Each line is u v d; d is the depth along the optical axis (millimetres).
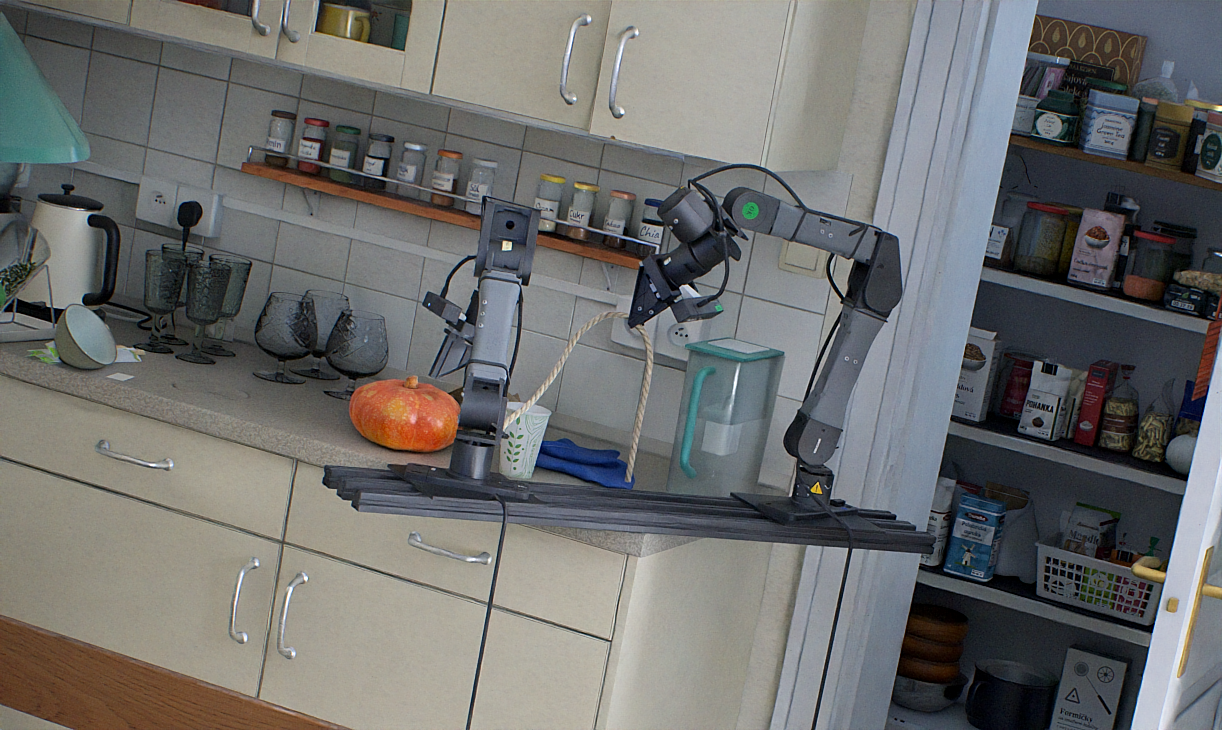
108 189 5510
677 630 4764
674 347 5046
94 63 5487
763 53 4597
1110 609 5917
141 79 5450
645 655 4666
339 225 5307
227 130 5390
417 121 5232
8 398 4966
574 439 5129
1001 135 5024
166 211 5418
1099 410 5946
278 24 4938
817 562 5017
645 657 4668
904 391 4947
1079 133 5857
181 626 4886
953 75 4820
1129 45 5881
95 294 5238
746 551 4960
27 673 3588
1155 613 5911
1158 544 6077
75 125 2496
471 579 4655
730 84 4623
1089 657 6050
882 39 4875
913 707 6141
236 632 4844
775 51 4590
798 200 4543
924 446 5084
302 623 4791
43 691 3579
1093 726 6068
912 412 4988
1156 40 5941
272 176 5274
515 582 4624
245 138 5377
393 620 4722
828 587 5022
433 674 4705
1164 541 6072
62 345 4873
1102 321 6063
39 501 4968
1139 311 5781
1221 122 5661
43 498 4964
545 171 5144
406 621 4712
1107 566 5894
